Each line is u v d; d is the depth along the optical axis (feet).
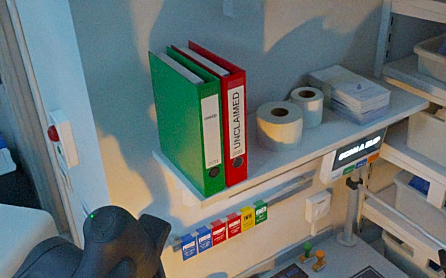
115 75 3.276
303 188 4.783
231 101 2.938
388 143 4.971
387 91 3.857
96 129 3.376
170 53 3.293
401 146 4.913
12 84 8.355
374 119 3.912
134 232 2.525
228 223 4.366
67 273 2.448
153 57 3.201
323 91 4.109
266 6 3.727
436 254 4.844
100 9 3.023
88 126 3.542
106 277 2.421
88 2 2.963
